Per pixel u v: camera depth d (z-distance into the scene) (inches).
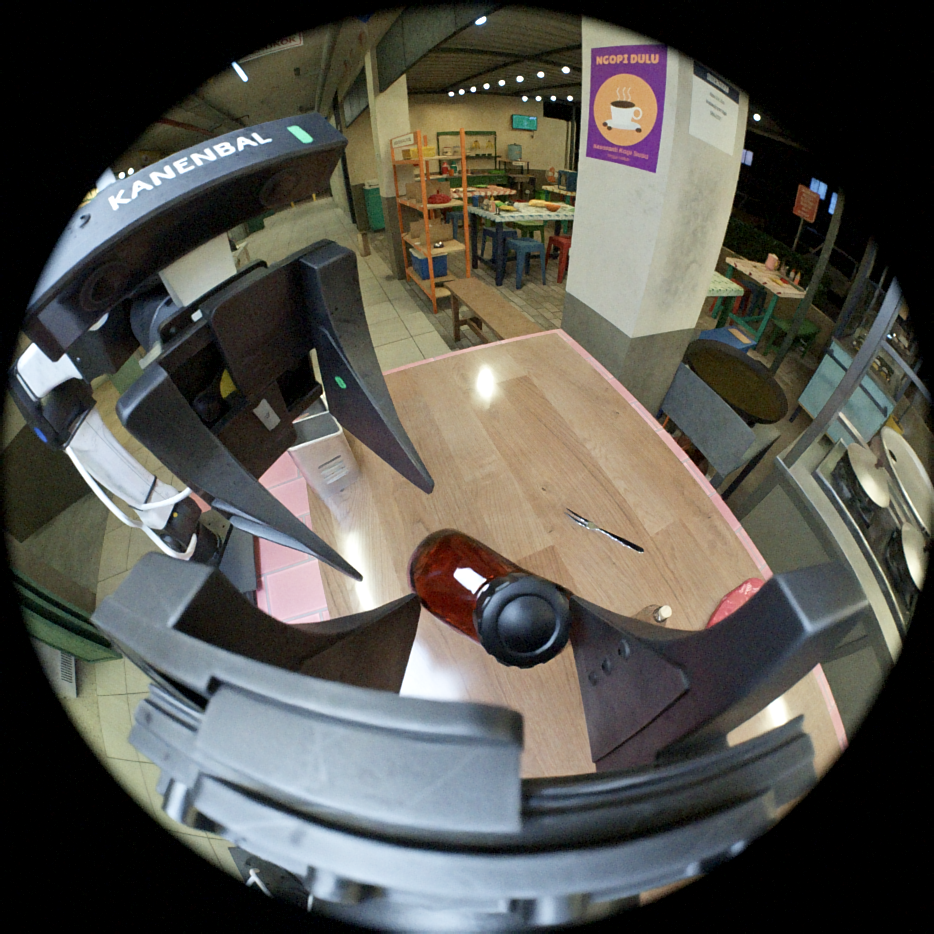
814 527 22.11
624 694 2.75
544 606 4.03
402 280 128.30
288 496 23.17
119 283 2.01
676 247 22.95
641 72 10.95
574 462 24.07
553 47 52.22
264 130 2.33
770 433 40.75
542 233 131.28
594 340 36.18
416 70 83.08
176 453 3.27
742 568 18.06
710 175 16.94
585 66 14.25
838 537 19.15
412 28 28.24
